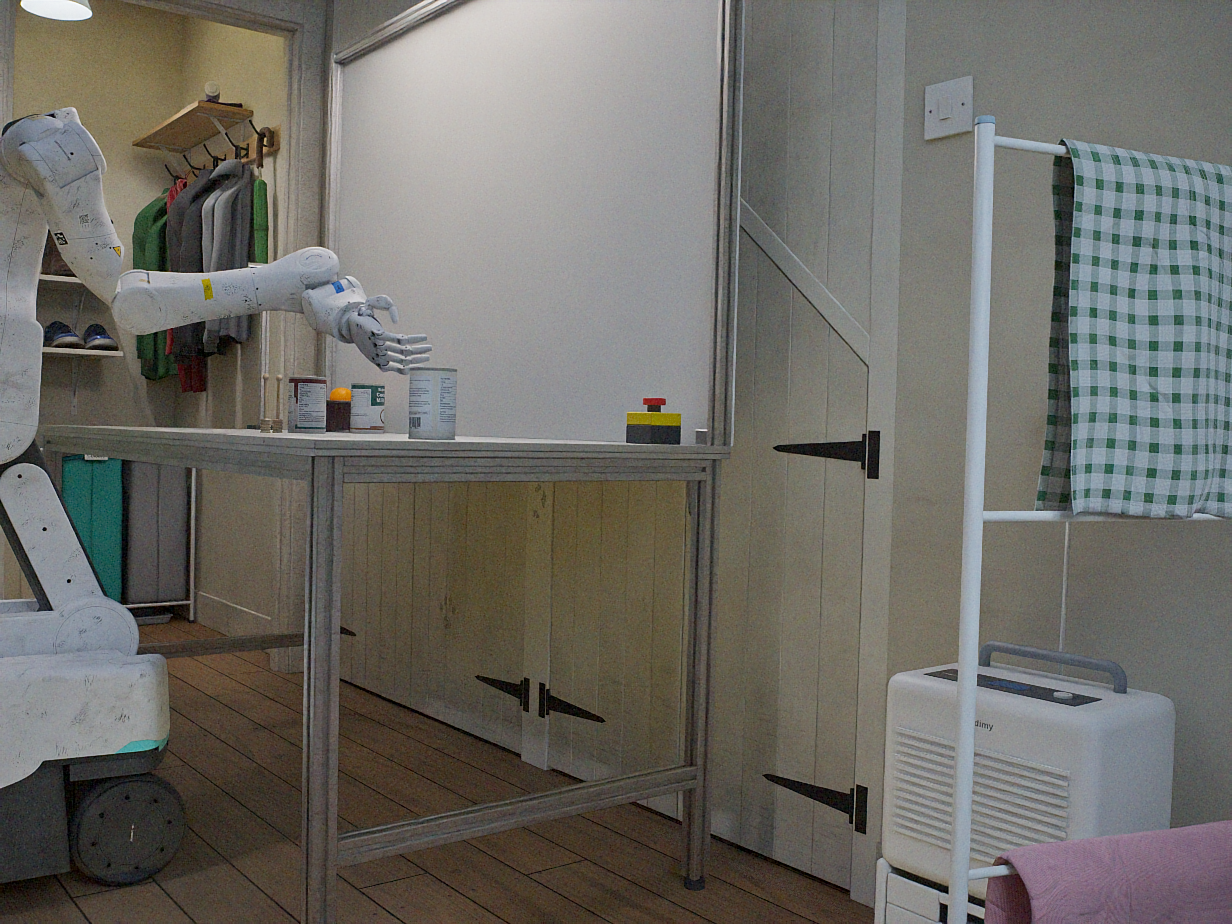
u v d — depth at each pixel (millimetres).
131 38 4599
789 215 2093
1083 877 979
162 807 1943
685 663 2304
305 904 1564
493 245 2570
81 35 4482
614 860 2123
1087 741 1333
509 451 1706
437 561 3071
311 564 1554
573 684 2596
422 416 1782
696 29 2058
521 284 2483
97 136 4535
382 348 1919
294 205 3594
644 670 2403
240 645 3037
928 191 1851
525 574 2748
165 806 1946
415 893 1944
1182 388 996
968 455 951
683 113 2084
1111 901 984
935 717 1496
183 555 4465
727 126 1955
